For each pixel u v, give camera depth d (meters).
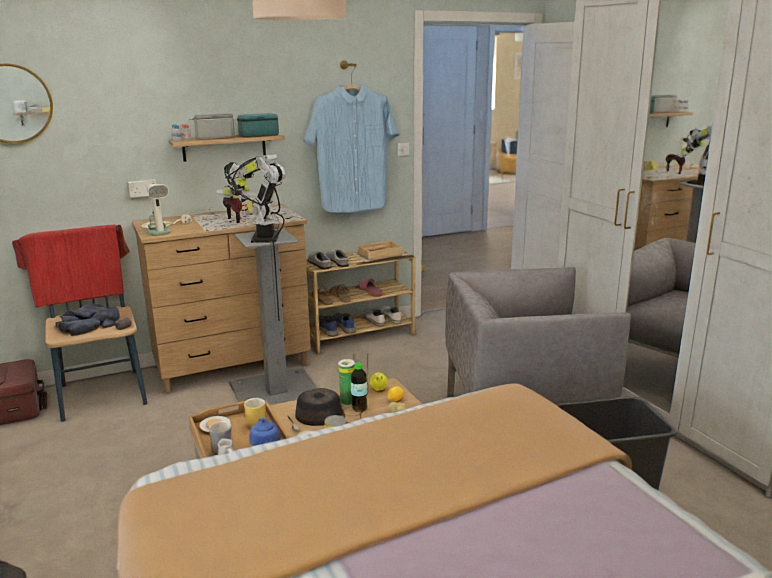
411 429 2.212
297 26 3.882
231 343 3.822
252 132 3.801
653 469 2.487
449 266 5.954
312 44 3.951
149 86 3.640
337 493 1.898
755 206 2.688
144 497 1.893
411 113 4.358
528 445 2.118
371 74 4.162
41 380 3.710
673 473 3.025
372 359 4.188
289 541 1.718
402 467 2.014
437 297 5.218
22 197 3.534
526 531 1.764
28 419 3.517
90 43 3.453
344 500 1.867
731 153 2.743
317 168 4.197
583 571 1.621
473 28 6.392
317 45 3.965
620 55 3.219
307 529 1.755
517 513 1.836
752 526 2.671
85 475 3.047
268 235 3.450
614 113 3.316
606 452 2.081
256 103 3.916
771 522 2.691
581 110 3.526
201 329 3.720
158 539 1.724
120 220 3.786
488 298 3.418
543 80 4.450
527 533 1.756
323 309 4.514
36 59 3.369
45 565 2.499
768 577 1.597
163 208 3.869
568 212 3.739
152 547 1.695
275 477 1.973
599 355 2.973
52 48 3.385
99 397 3.744
